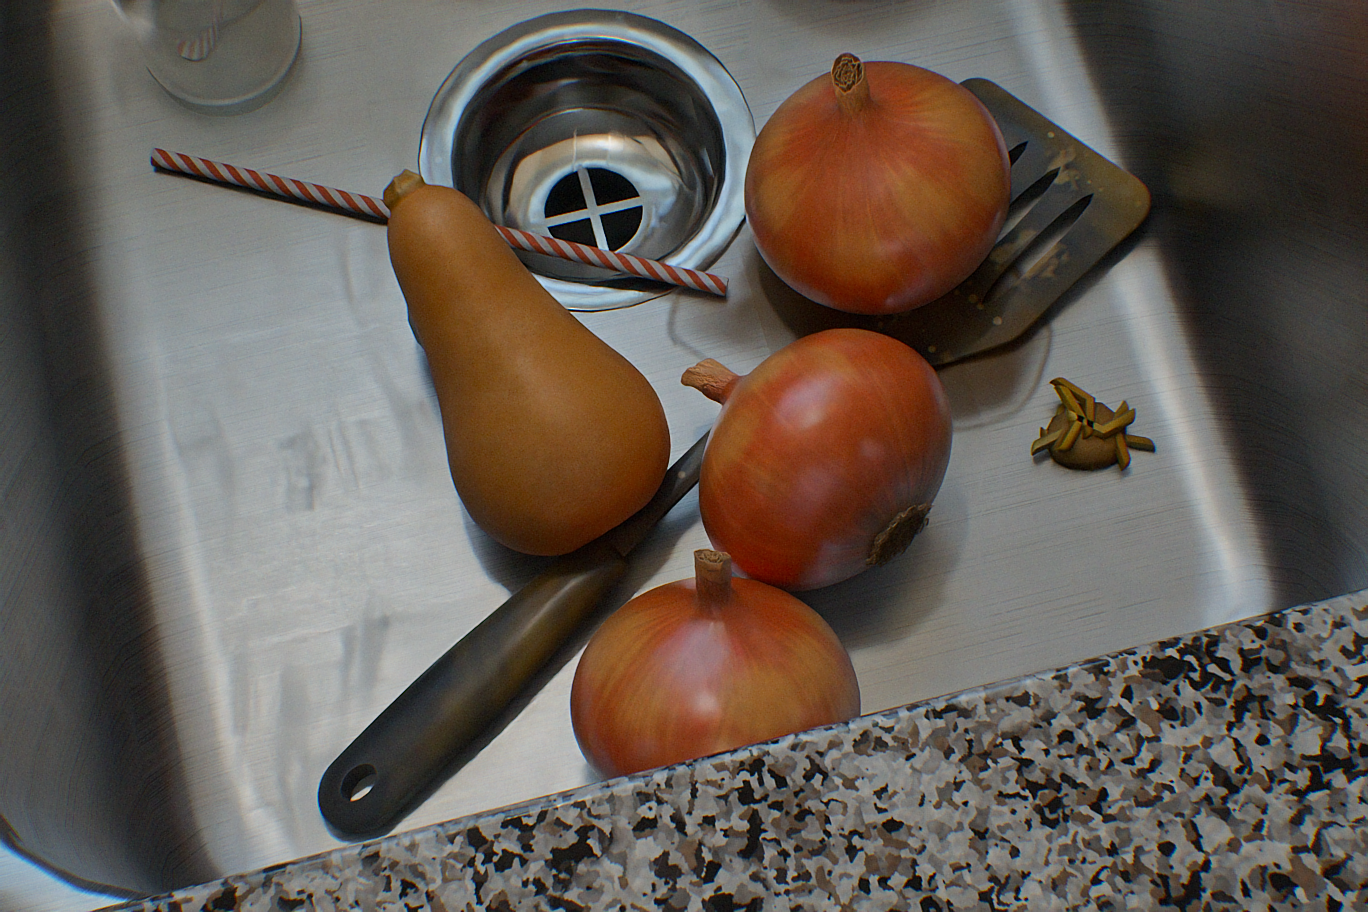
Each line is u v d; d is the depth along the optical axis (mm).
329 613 750
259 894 485
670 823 490
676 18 829
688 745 661
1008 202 747
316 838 724
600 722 676
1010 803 492
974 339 776
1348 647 503
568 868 487
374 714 738
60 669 658
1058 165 792
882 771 494
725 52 824
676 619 680
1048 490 764
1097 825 490
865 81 716
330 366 781
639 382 721
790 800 492
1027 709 499
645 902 484
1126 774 494
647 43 825
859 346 700
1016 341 781
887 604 750
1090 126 808
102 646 716
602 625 703
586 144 857
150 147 809
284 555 757
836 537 694
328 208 801
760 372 701
